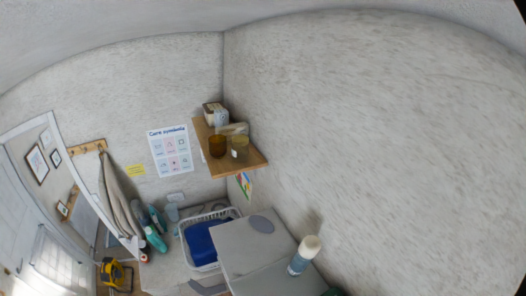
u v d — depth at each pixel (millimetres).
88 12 158
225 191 1657
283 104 546
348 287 370
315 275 487
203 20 530
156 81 919
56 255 741
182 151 1244
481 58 65
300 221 575
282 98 543
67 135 741
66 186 1388
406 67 192
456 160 140
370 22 219
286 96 522
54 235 804
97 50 634
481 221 85
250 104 778
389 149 257
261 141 748
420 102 186
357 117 312
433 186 180
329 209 433
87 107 757
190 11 373
